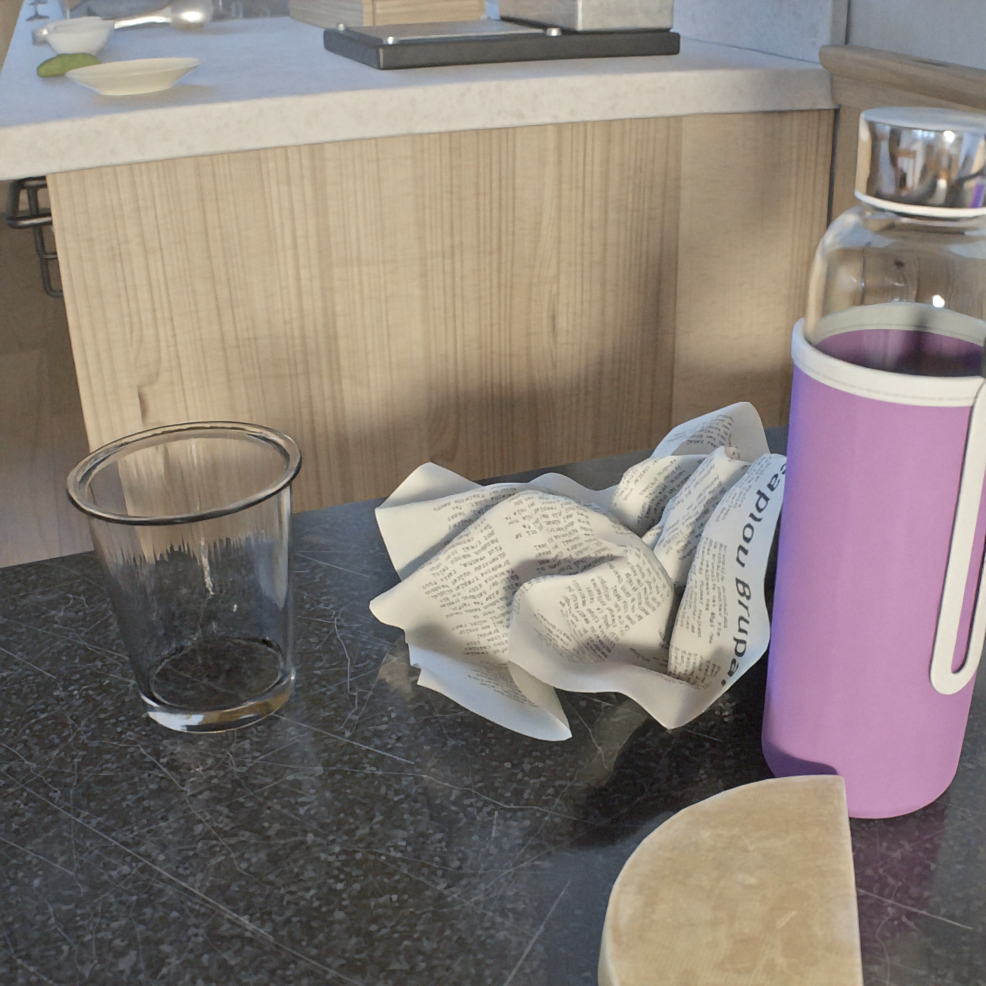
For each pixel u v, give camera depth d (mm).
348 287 964
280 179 906
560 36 1048
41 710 448
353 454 1028
